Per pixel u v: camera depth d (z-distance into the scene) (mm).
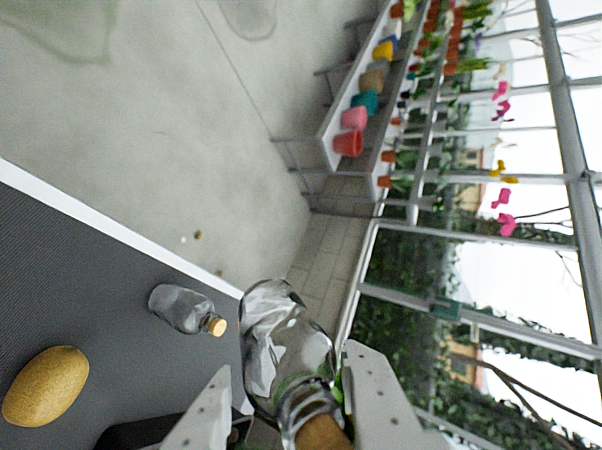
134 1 846
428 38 2319
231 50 1234
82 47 744
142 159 934
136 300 246
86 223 205
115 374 237
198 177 1160
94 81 780
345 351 93
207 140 1178
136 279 243
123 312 236
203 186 1191
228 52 1219
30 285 178
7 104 633
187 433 60
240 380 413
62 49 707
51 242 185
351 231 2021
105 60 797
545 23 2710
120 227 227
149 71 916
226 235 1366
